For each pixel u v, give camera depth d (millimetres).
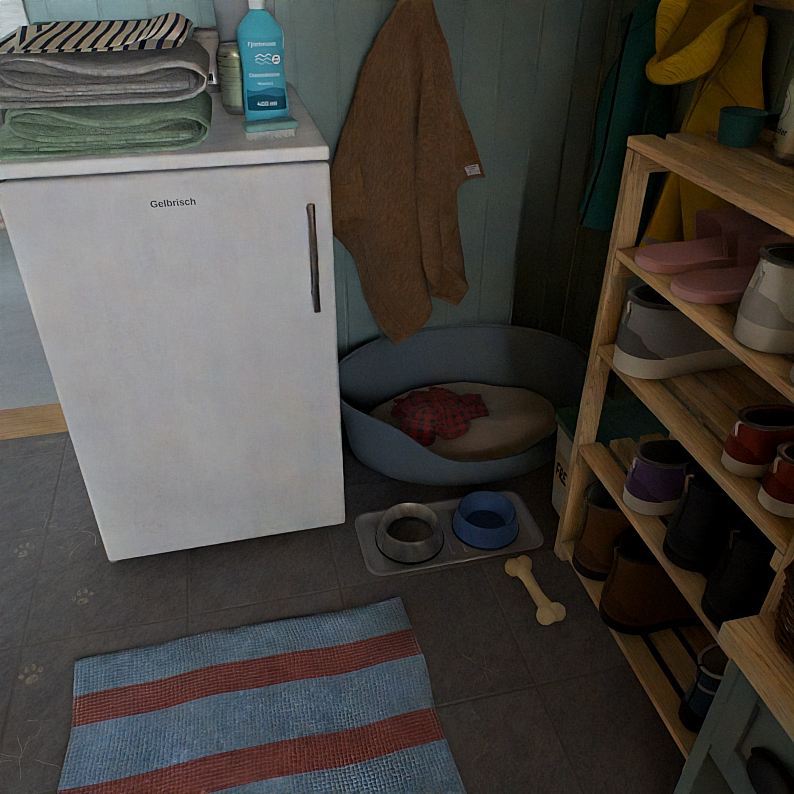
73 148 1093
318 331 1320
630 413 1577
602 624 1427
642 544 1339
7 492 1731
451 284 1973
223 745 1209
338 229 1809
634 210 1142
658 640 1336
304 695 1287
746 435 950
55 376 1246
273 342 1310
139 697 1278
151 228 1147
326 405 1414
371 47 1603
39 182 1074
